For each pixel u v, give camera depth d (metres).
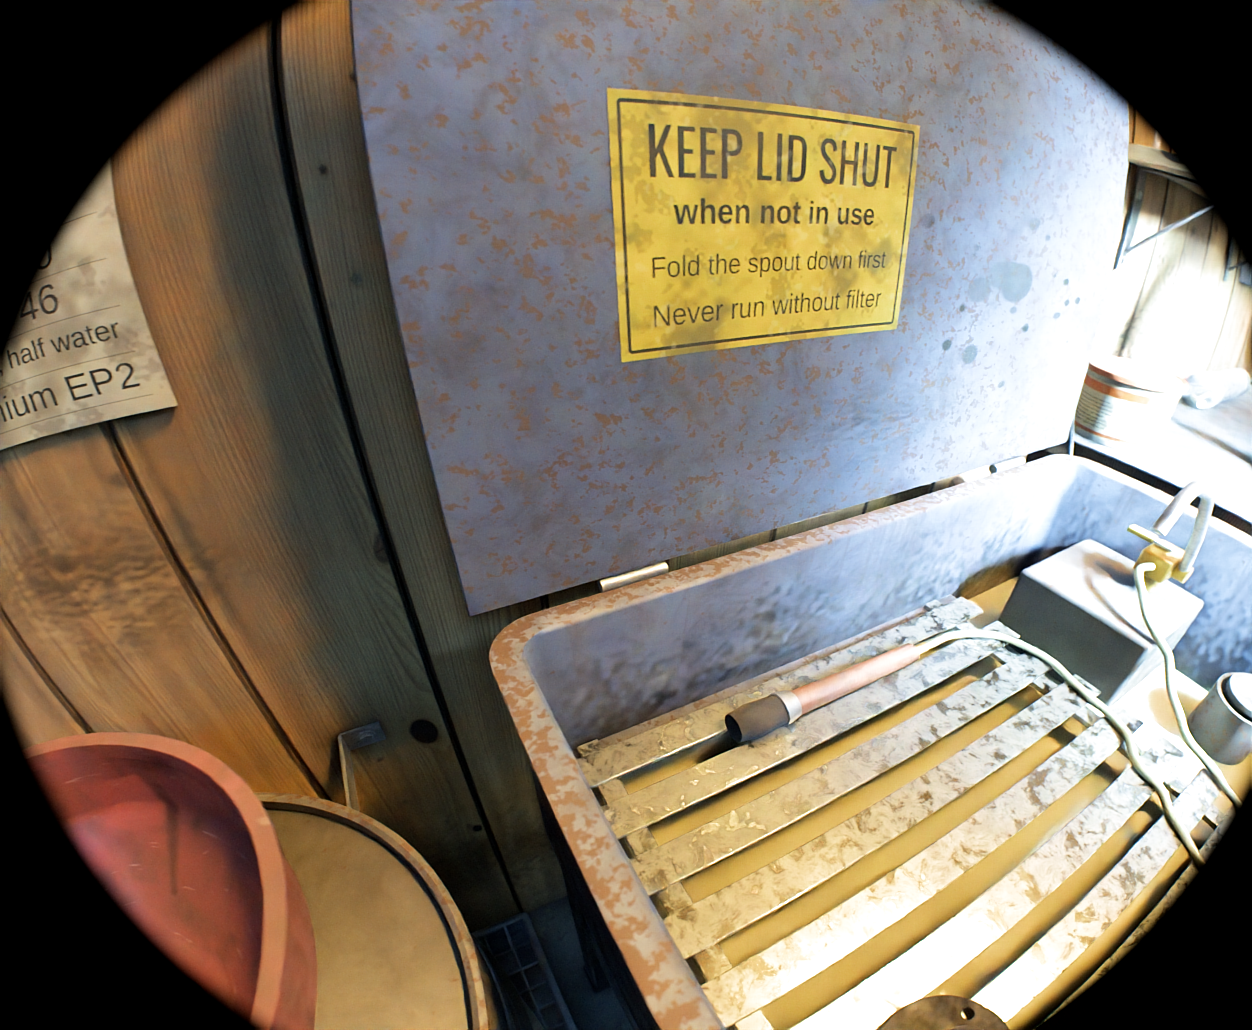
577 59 0.283
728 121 0.336
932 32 0.362
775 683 0.571
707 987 0.340
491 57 0.266
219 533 0.408
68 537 0.353
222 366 0.353
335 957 0.304
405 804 0.671
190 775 0.264
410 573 0.503
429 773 0.660
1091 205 0.530
